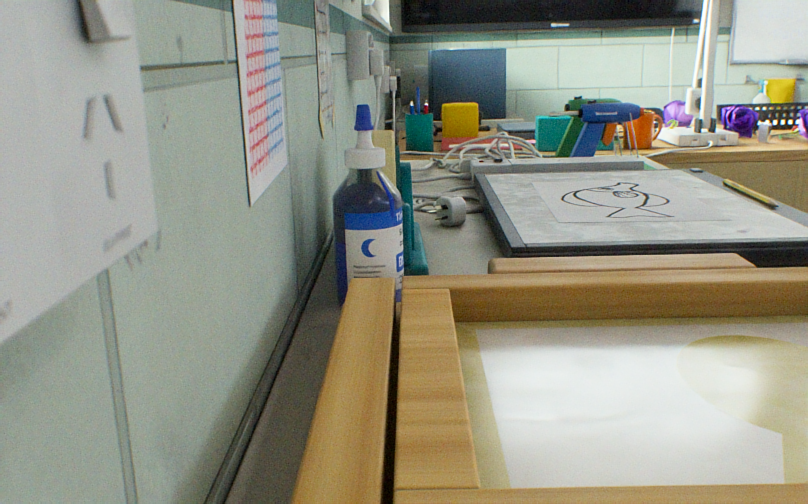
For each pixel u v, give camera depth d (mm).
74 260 156
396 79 2363
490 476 372
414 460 335
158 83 316
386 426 381
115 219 178
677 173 1175
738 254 771
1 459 191
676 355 509
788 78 3674
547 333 554
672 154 2042
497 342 539
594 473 372
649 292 573
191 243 357
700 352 513
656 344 528
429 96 3059
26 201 137
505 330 562
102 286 255
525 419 427
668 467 375
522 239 801
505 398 453
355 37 1238
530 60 3721
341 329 497
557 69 3731
